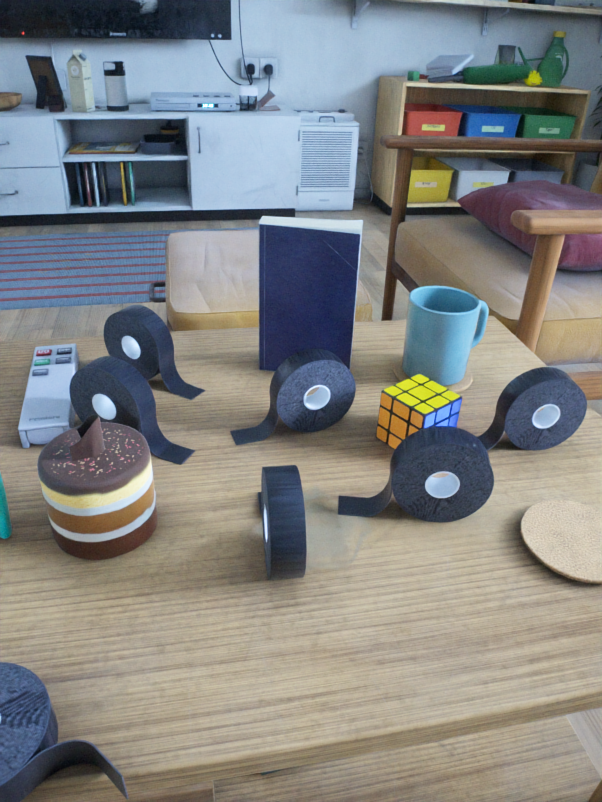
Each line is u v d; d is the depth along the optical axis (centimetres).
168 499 54.7
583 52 310.2
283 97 295.8
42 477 45.6
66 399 63.5
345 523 52.9
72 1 246.7
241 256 121.4
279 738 36.8
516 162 330.2
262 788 67.3
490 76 274.9
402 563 49.3
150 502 49.6
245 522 52.7
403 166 148.7
